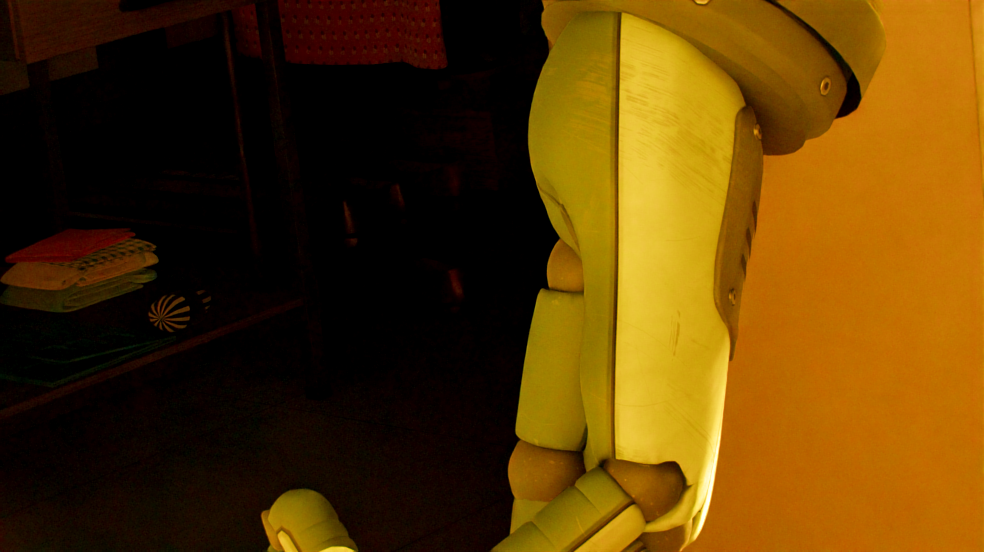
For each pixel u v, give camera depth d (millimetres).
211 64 6114
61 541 3491
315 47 4366
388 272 4503
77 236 4111
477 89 4575
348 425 3839
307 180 5483
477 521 3386
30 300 4026
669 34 468
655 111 463
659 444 451
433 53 4188
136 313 3948
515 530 457
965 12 1964
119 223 5279
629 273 459
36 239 5227
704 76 469
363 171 5505
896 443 2114
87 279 4015
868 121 2050
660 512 455
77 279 4005
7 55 3541
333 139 5865
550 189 488
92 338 3778
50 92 4249
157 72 5996
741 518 2246
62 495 3677
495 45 6798
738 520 2249
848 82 509
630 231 461
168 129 6205
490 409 3835
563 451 499
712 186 466
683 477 458
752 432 2212
